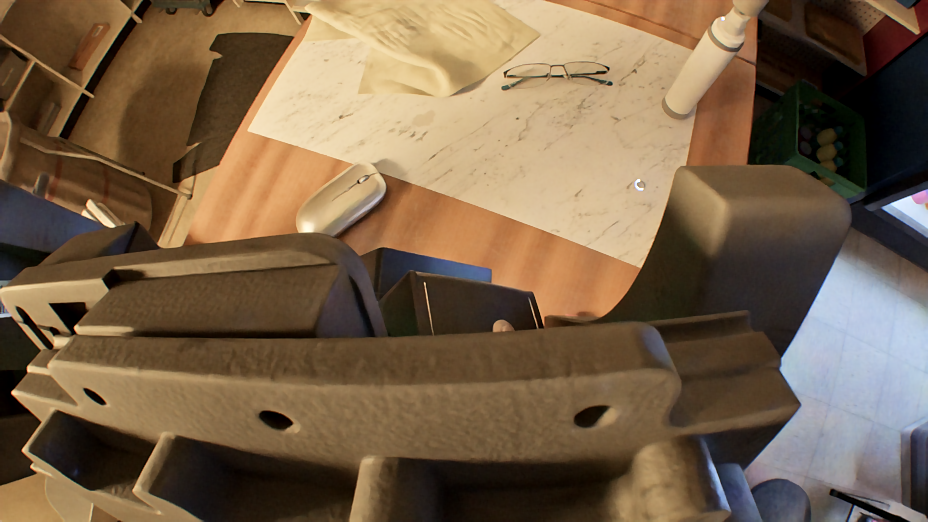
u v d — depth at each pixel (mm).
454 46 444
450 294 107
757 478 1074
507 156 410
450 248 398
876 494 971
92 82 1748
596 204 390
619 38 428
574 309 374
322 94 451
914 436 926
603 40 429
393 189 417
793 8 985
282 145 444
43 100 1624
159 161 1578
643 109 406
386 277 122
